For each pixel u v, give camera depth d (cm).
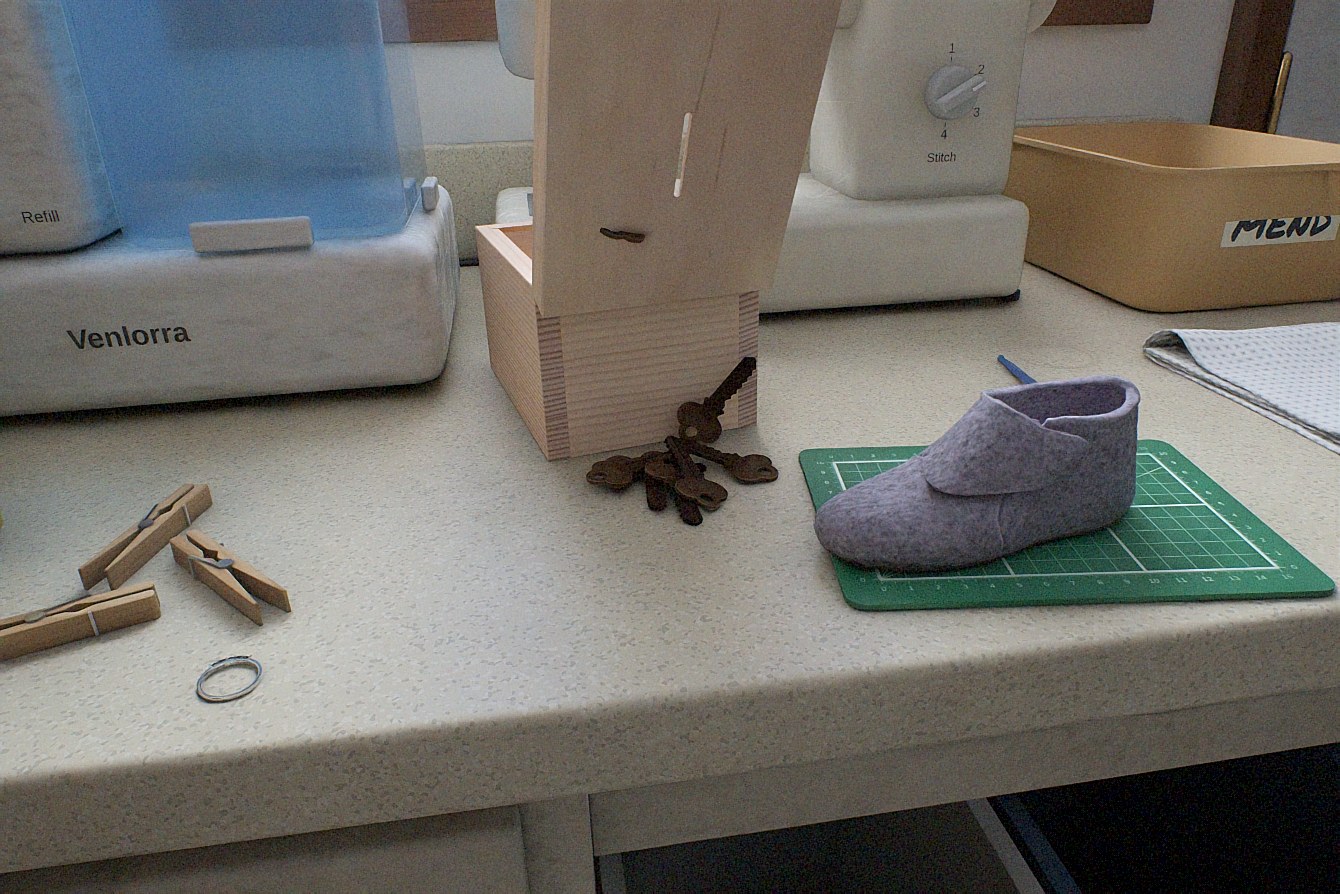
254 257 48.2
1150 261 62.7
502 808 33.5
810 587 34.6
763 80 35.6
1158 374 53.7
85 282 47.1
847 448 44.8
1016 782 41.6
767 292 62.6
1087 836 104.5
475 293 73.1
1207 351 53.2
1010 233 63.7
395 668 30.8
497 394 53.2
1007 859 63.3
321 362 50.6
